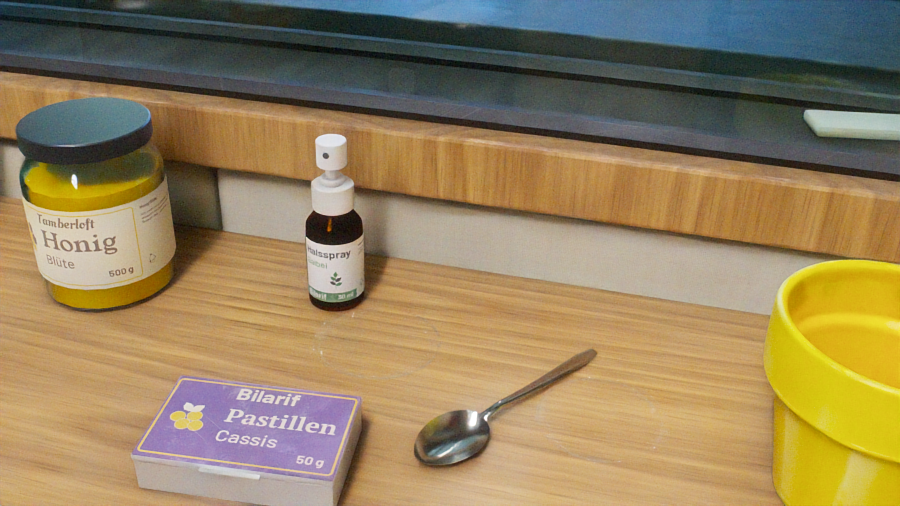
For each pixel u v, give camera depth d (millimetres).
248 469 380
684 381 475
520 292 546
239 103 556
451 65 629
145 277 514
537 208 527
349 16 679
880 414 324
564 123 516
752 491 405
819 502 373
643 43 635
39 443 417
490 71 623
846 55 624
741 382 475
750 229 501
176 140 566
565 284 556
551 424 442
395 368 477
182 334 497
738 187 490
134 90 571
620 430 440
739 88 586
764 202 491
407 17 669
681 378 477
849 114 551
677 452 427
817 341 407
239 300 529
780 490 397
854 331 408
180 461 383
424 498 396
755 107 579
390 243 579
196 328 503
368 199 566
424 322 515
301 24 692
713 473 415
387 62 633
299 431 401
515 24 660
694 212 504
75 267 494
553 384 470
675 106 575
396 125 532
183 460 383
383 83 595
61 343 486
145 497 391
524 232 551
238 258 571
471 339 502
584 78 609
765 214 494
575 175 511
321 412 413
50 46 646
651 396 463
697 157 505
